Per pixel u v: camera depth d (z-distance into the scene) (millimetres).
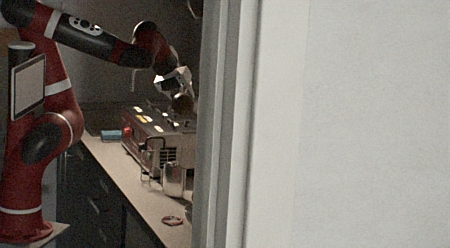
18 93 3216
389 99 1551
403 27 1527
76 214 4479
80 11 4698
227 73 1490
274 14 1435
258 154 1483
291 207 1524
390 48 1529
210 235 1561
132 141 4039
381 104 1548
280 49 1452
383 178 1583
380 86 1540
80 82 4784
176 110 3504
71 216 4573
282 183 1508
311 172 1538
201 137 1603
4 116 4706
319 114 1518
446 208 1637
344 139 1543
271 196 1508
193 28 4825
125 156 4070
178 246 3227
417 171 1601
